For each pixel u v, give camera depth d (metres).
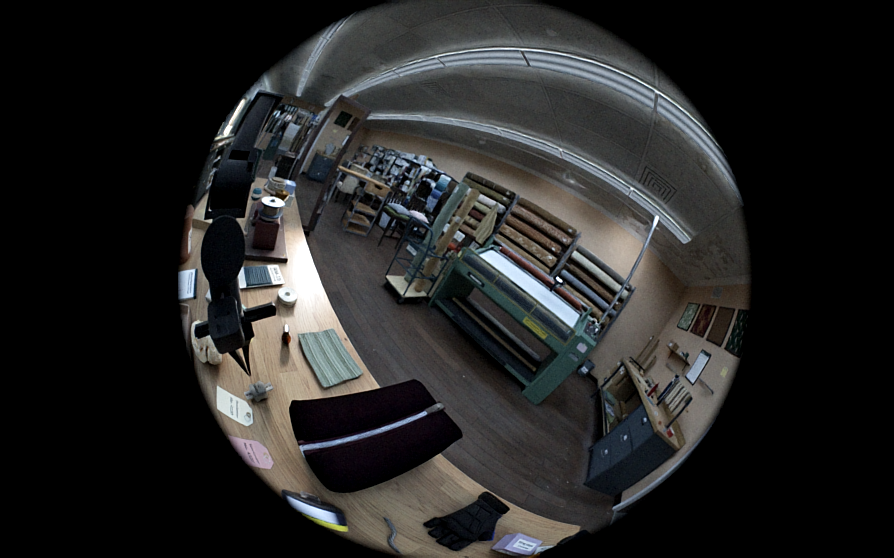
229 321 0.082
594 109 1.264
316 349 0.328
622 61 0.361
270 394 0.174
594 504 0.590
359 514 0.088
